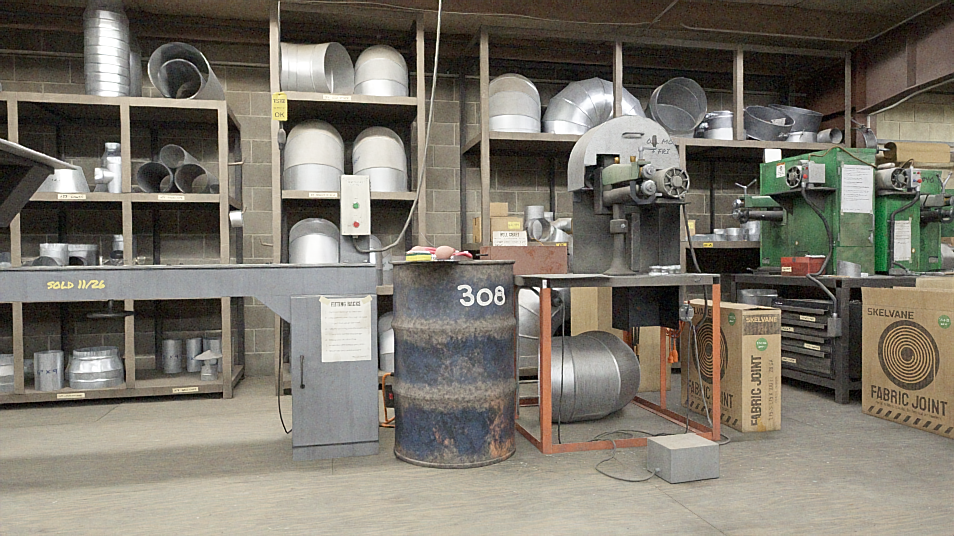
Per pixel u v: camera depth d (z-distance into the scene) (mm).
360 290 2939
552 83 5396
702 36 5222
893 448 2940
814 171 4000
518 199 5349
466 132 5239
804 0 4750
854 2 4723
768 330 3236
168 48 4080
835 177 4044
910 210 4140
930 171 4331
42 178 662
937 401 3148
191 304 4796
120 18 4039
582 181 3166
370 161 4391
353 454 2895
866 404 3561
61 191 3920
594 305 4150
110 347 4236
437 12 4688
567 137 4592
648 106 5049
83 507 2327
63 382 4014
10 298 2624
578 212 3361
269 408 3840
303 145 4300
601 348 3401
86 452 2993
